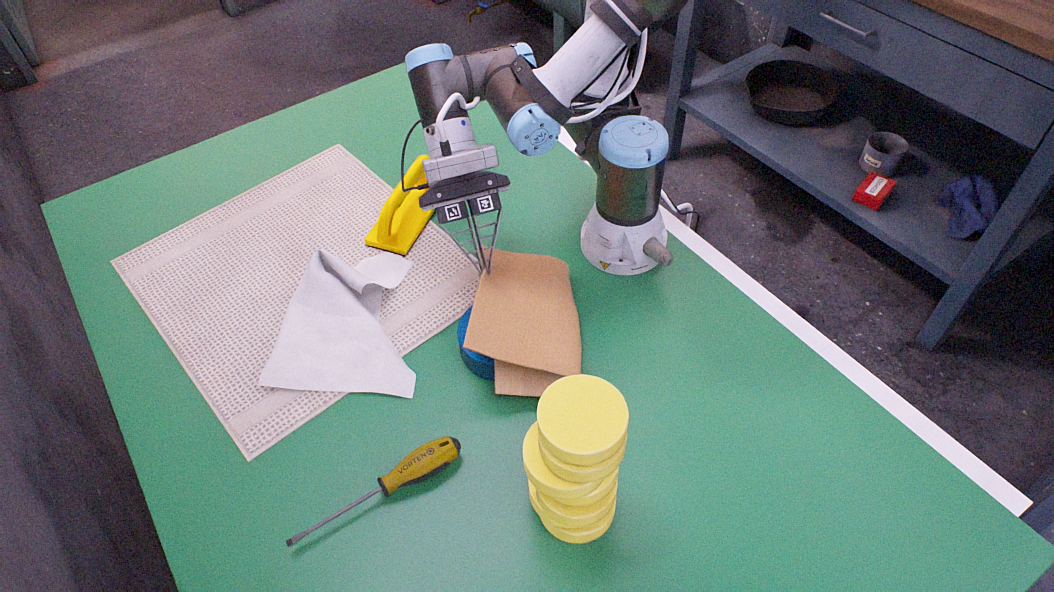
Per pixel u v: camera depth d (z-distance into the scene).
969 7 1.386
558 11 2.490
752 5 1.829
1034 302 1.958
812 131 2.091
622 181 0.936
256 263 1.090
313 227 1.136
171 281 1.073
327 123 1.322
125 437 0.903
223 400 0.930
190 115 2.722
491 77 0.900
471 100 0.931
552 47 2.920
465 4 3.186
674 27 2.910
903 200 1.885
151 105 2.778
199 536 0.814
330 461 0.868
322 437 0.890
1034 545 0.765
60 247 1.137
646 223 0.998
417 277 1.056
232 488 0.851
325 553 0.794
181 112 2.738
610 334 0.974
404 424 0.897
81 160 2.570
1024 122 1.411
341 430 0.896
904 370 1.834
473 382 0.934
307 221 1.146
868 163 1.948
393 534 0.805
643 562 0.772
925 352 1.867
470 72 0.907
